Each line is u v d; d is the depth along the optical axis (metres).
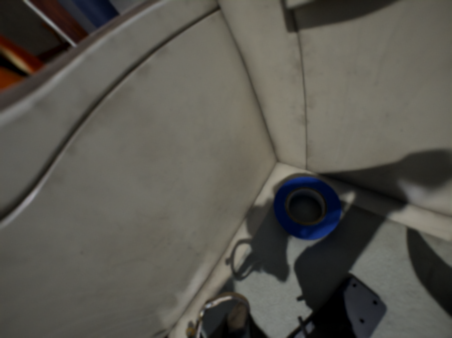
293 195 0.314
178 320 0.299
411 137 0.129
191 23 0.124
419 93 0.097
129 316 0.179
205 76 0.160
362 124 0.165
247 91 0.223
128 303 0.173
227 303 0.279
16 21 0.734
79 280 0.115
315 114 0.203
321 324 0.147
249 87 0.224
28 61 0.083
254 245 0.324
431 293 0.152
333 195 0.258
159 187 0.164
